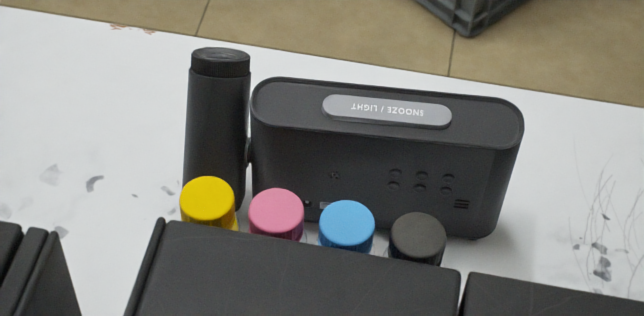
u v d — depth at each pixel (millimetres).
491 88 654
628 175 613
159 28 1784
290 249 390
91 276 551
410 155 518
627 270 569
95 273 553
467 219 556
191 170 544
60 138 613
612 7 1869
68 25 675
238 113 537
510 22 1832
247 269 383
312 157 527
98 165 601
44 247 386
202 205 412
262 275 381
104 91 639
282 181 545
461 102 528
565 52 1788
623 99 1721
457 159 517
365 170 531
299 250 389
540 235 582
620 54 1790
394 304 376
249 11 1822
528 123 636
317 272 383
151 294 374
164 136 617
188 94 539
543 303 379
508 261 569
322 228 407
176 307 371
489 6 1766
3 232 389
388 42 1786
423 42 1789
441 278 384
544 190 603
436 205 548
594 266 569
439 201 545
